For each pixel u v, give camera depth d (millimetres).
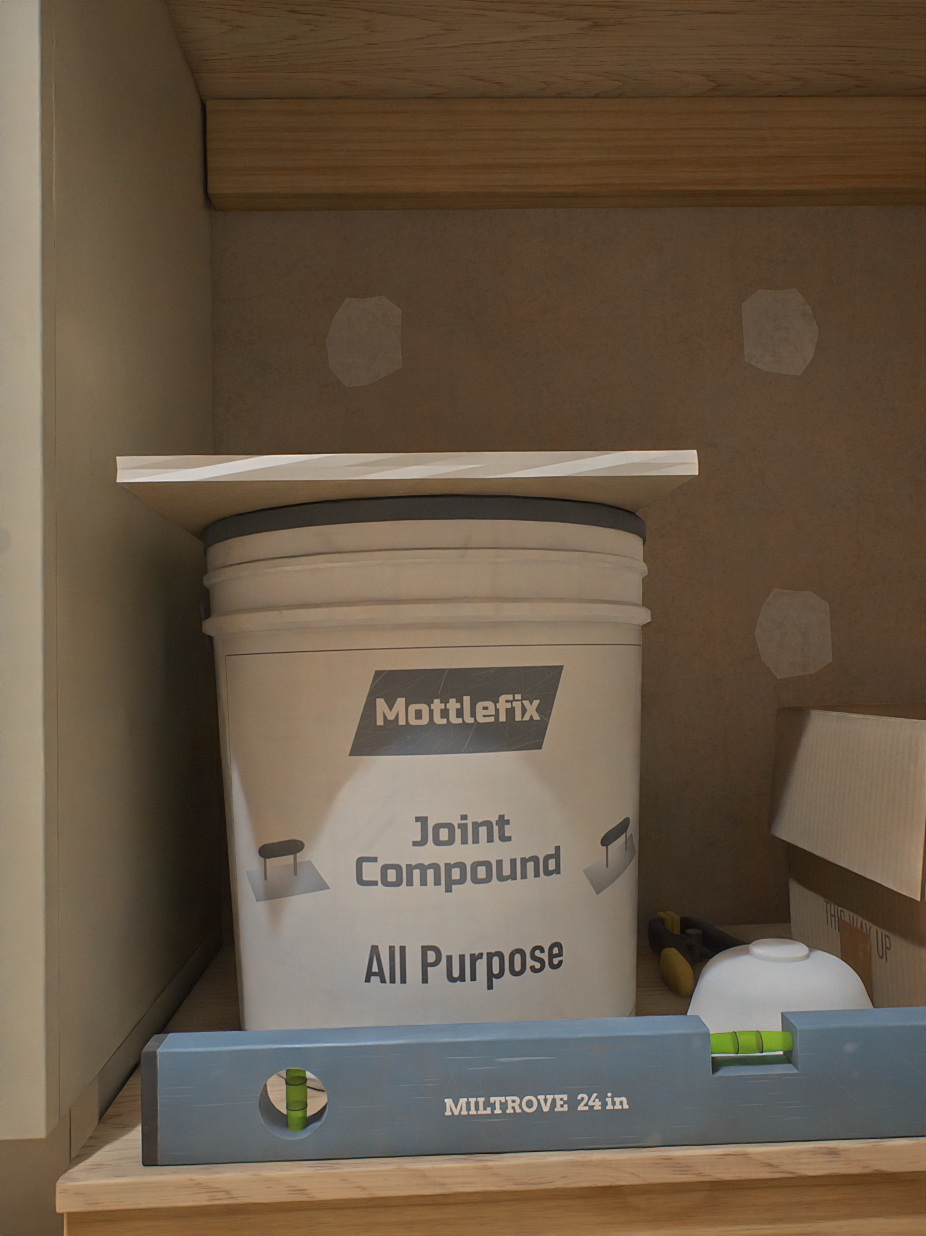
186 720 779
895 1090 494
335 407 928
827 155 919
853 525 941
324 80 878
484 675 550
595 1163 483
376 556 545
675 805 920
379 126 904
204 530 644
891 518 943
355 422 928
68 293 532
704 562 933
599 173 910
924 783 572
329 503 554
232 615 593
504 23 807
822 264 954
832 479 943
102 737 571
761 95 920
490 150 907
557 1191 491
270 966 586
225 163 897
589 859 583
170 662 733
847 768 672
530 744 559
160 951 685
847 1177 497
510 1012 554
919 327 954
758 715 927
